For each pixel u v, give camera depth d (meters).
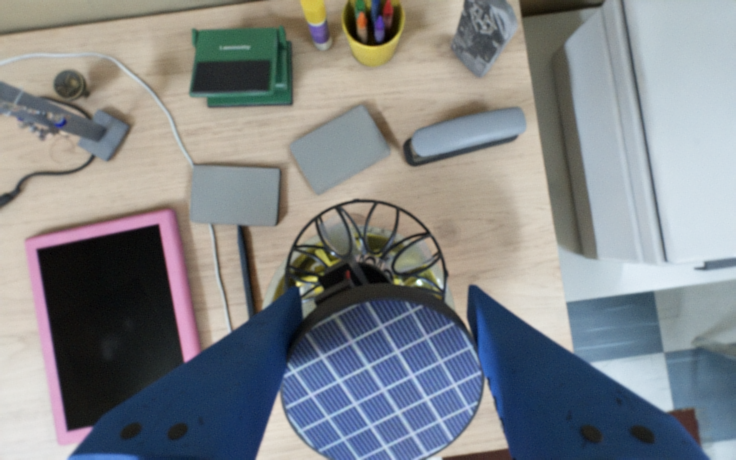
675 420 0.091
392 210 0.490
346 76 0.498
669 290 1.229
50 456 0.476
